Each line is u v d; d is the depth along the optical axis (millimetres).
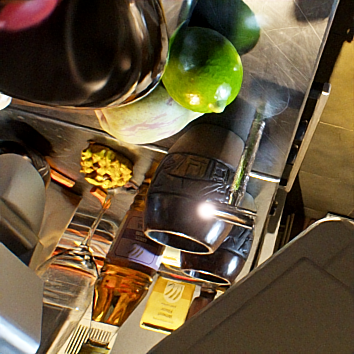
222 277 458
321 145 2127
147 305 1167
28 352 88
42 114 457
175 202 328
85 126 459
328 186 2550
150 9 156
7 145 476
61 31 175
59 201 651
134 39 169
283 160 420
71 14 164
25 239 118
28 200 122
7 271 93
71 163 561
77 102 227
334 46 1487
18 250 118
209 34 253
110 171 487
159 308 1169
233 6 252
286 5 243
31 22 174
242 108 351
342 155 2173
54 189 646
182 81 242
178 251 612
